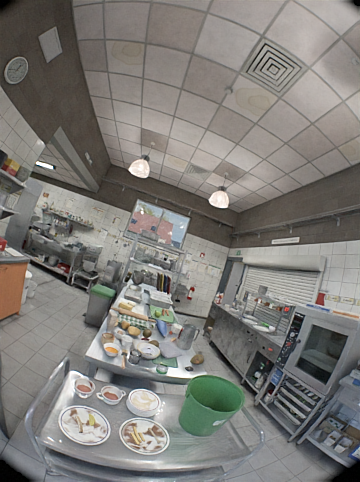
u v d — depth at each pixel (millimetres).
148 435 353
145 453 245
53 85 1260
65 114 1866
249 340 2111
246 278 3865
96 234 4573
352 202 1687
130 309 1535
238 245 4932
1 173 1073
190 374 803
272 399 1140
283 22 490
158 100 2124
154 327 1345
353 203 1665
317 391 730
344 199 1847
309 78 973
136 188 4966
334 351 1080
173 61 1389
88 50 1189
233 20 680
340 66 589
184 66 1440
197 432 396
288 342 1367
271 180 3209
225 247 5368
